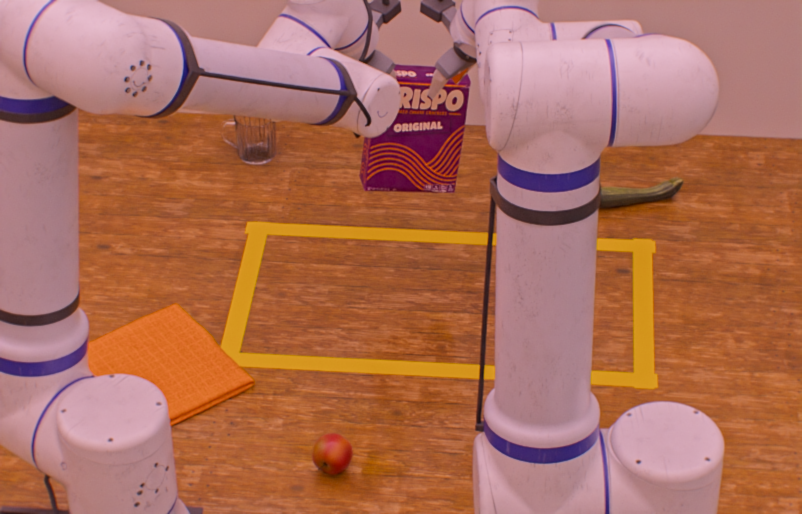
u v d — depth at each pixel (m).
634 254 3.603
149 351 3.384
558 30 3.025
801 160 3.830
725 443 3.215
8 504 3.117
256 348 3.406
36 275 2.769
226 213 3.709
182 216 3.702
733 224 3.672
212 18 3.833
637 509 2.741
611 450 2.754
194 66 2.608
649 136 2.466
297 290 3.529
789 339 3.416
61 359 2.844
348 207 3.721
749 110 3.858
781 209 3.708
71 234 2.778
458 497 3.123
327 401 3.300
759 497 3.119
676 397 3.302
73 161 2.725
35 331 2.817
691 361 3.373
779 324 3.448
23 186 2.692
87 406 2.819
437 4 3.227
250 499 3.123
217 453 3.204
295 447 3.214
